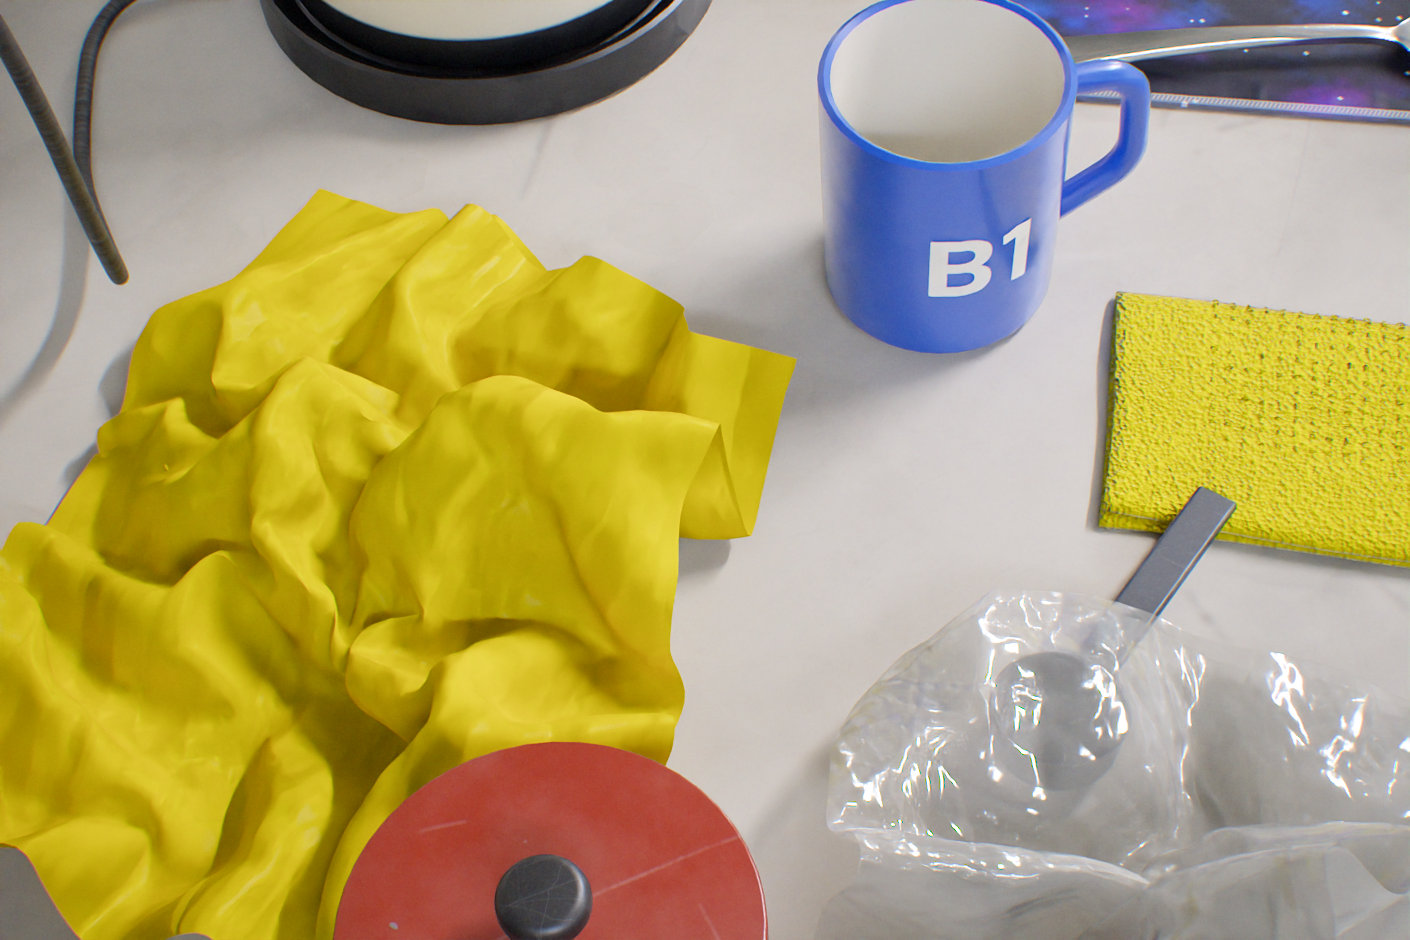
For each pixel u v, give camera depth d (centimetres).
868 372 83.1
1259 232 86.1
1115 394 81.3
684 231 87.3
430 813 63.7
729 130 90.2
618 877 62.3
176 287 86.7
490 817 63.5
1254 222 86.4
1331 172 87.7
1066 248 86.1
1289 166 87.9
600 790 63.9
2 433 83.1
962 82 83.0
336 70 90.6
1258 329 83.0
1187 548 76.7
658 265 86.4
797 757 74.4
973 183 76.1
